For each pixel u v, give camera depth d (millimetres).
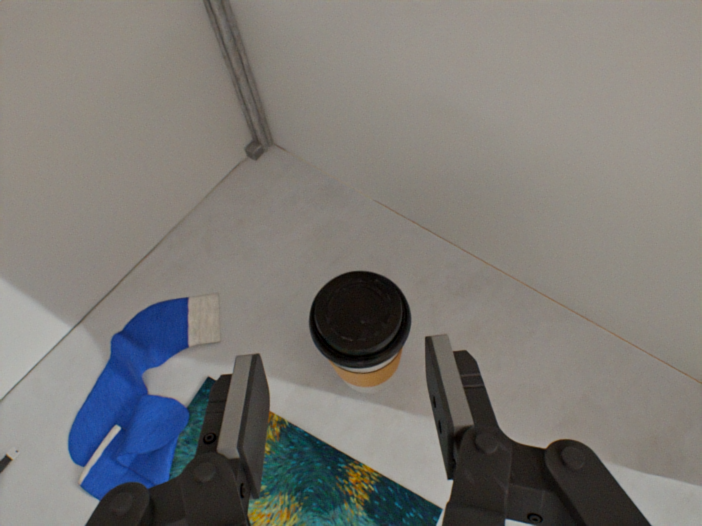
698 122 353
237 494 122
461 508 109
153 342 642
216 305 659
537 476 124
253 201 734
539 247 569
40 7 443
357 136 625
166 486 131
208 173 724
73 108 513
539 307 629
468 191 571
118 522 119
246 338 638
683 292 485
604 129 403
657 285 499
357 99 569
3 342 586
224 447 134
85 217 591
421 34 444
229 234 711
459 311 634
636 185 425
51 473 580
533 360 599
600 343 603
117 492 125
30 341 616
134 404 607
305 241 697
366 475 552
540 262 589
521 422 568
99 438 591
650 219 443
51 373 635
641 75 353
